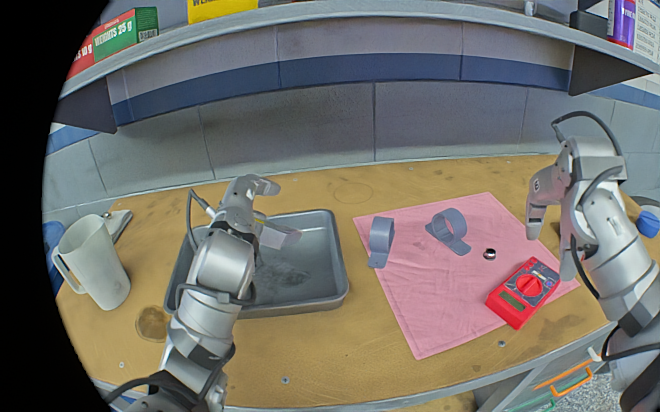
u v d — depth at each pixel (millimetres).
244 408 285
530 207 372
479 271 486
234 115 661
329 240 545
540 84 754
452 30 639
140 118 589
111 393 98
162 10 455
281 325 399
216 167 725
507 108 784
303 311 410
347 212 627
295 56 616
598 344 511
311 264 498
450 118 776
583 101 805
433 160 824
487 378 334
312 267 493
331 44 617
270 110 676
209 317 224
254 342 370
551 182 289
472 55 683
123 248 503
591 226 199
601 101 815
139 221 588
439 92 729
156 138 633
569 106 809
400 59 665
